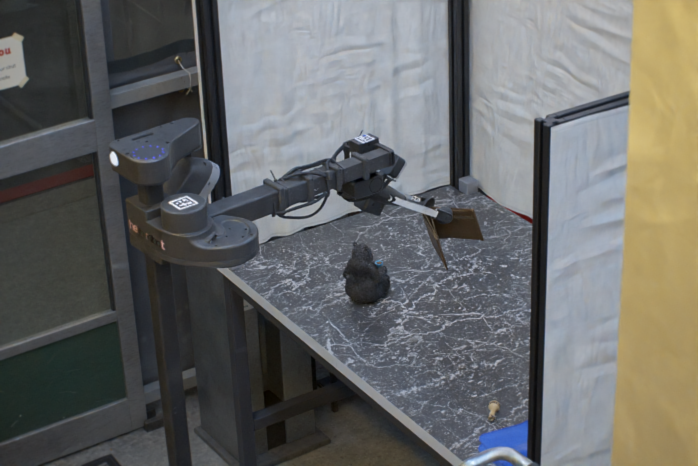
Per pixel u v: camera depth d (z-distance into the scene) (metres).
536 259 2.813
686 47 0.554
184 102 4.416
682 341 0.602
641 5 0.567
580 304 2.875
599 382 2.980
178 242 2.898
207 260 2.903
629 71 3.653
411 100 4.206
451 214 3.471
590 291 2.873
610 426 3.044
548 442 2.973
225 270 4.018
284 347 4.364
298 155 4.085
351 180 3.201
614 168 2.779
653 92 0.575
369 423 4.613
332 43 3.998
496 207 4.249
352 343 3.666
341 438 4.551
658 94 0.573
